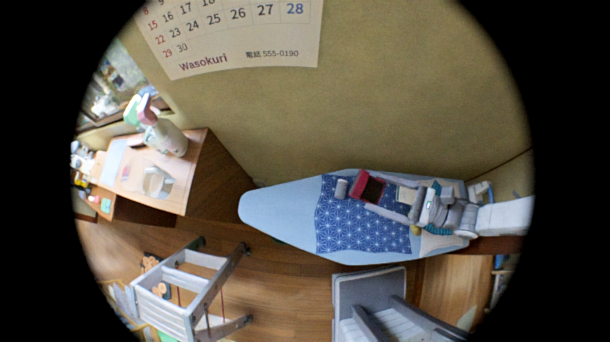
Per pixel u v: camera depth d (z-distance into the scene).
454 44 0.136
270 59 0.244
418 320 0.482
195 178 0.426
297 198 0.522
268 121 0.445
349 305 0.830
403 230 0.485
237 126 0.472
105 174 0.398
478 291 0.868
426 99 0.283
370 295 0.851
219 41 0.197
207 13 0.140
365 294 0.855
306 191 0.531
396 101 0.315
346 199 0.522
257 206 0.510
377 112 0.364
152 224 0.883
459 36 0.117
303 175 0.871
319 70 0.273
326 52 0.232
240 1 0.133
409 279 1.056
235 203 0.755
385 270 0.918
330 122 0.429
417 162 0.590
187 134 0.462
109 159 0.425
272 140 0.546
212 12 0.141
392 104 0.327
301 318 0.963
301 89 0.325
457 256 1.087
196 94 0.329
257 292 1.033
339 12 0.157
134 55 0.163
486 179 0.547
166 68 0.224
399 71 0.238
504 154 0.354
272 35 0.197
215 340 0.443
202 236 1.111
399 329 0.527
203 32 0.172
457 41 0.128
